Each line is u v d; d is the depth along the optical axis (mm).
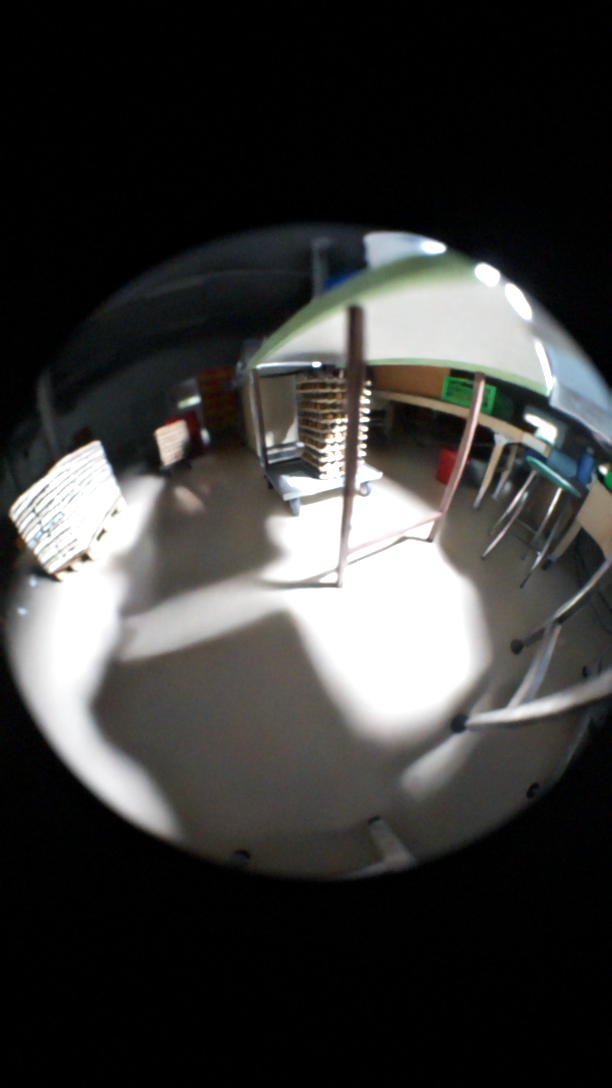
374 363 674
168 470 1641
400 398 1298
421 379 1048
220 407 3144
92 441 3254
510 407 763
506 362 189
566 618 252
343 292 125
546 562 664
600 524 262
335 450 905
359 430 334
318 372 951
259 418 928
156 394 6594
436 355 384
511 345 107
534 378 166
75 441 2546
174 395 10549
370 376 2493
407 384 1232
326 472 989
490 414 712
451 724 340
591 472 247
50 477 342
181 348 4531
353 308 151
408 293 98
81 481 656
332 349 538
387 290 90
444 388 884
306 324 242
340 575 653
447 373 838
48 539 447
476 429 3385
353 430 329
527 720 129
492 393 617
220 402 3067
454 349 274
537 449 537
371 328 284
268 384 1196
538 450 534
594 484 249
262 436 1011
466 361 329
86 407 3853
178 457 1617
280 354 586
